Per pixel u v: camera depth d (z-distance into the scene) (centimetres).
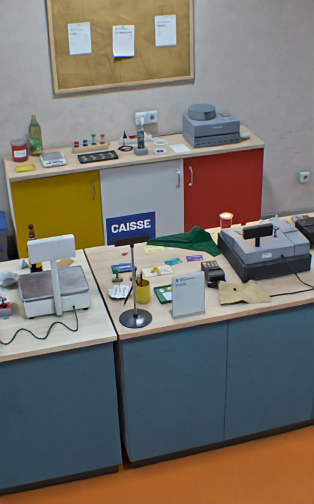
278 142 550.7
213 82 511.4
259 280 344.5
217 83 512.6
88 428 333.9
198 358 331.5
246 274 340.1
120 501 340.7
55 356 308.1
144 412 338.7
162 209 504.3
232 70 510.8
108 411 332.1
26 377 309.3
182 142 505.1
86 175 475.4
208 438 360.1
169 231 514.8
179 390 338.0
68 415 326.5
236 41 500.6
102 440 340.2
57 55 469.1
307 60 523.1
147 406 337.4
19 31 455.4
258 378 349.0
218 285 338.6
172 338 321.2
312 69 527.9
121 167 479.7
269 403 360.1
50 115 489.6
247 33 499.9
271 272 343.8
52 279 311.5
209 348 330.3
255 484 347.7
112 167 476.3
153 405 338.1
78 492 346.1
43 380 312.6
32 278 332.2
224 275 338.5
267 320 332.0
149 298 329.7
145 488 347.7
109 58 480.1
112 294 333.8
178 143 503.6
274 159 557.2
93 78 483.9
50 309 321.2
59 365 311.0
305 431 378.9
